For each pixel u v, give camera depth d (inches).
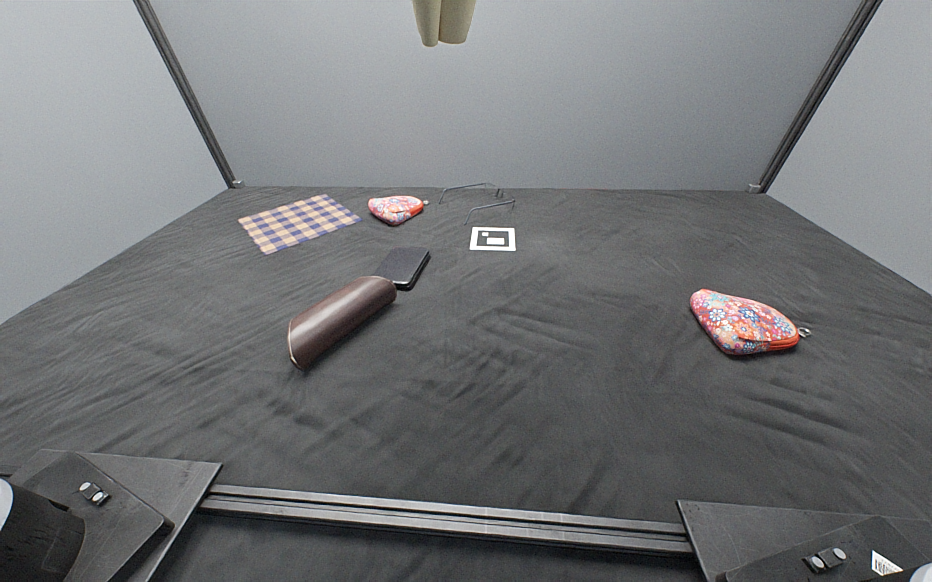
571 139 29.76
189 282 21.75
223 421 13.86
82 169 22.49
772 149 28.96
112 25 23.95
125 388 15.28
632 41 24.94
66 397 14.97
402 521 10.21
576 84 27.01
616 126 28.78
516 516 10.25
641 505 11.09
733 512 10.00
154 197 27.35
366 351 16.71
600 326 17.71
